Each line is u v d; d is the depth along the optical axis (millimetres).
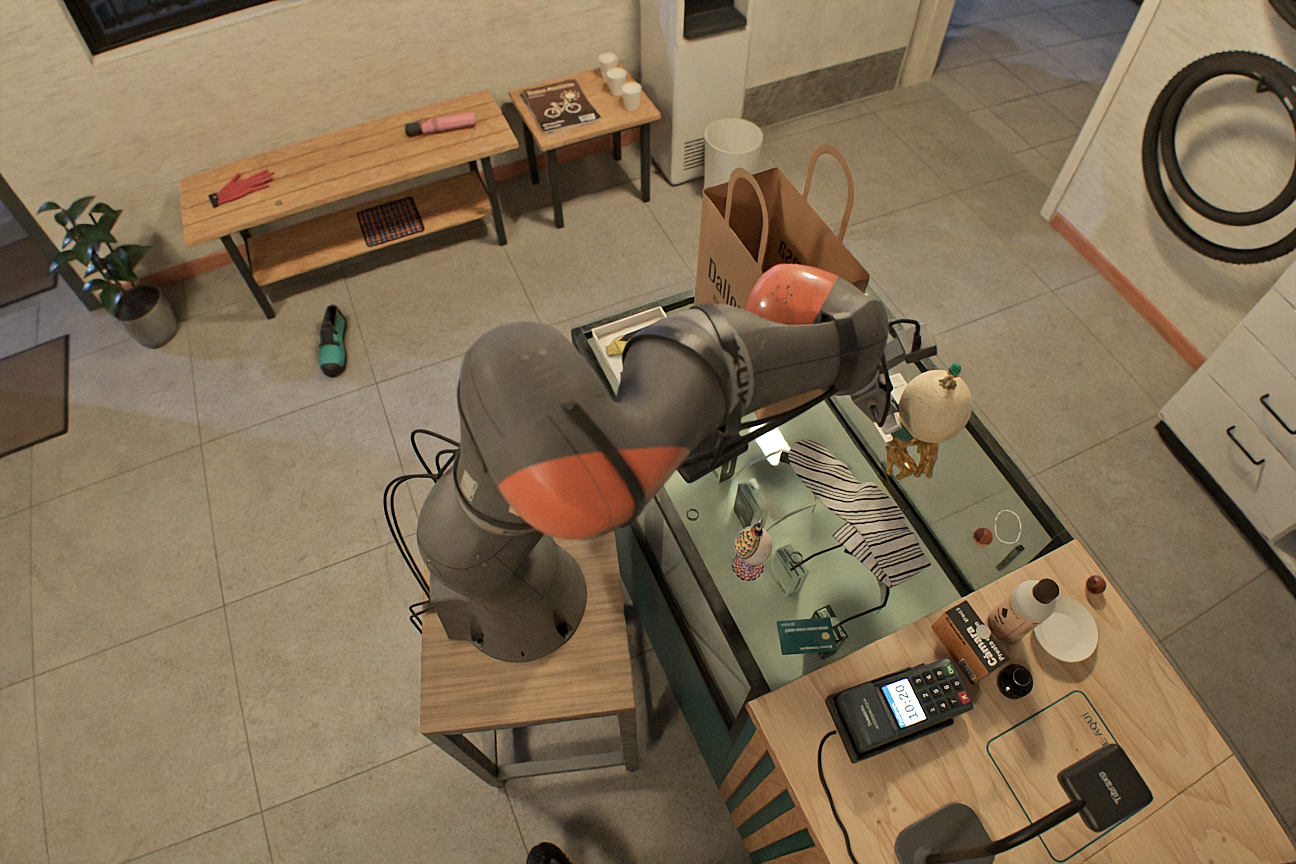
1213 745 1053
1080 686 1112
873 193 3102
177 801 1843
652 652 2069
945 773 1050
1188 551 2209
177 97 2341
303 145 2602
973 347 2651
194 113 2408
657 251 2922
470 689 1314
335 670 2043
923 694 1067
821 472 1313
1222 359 2064
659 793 1872
